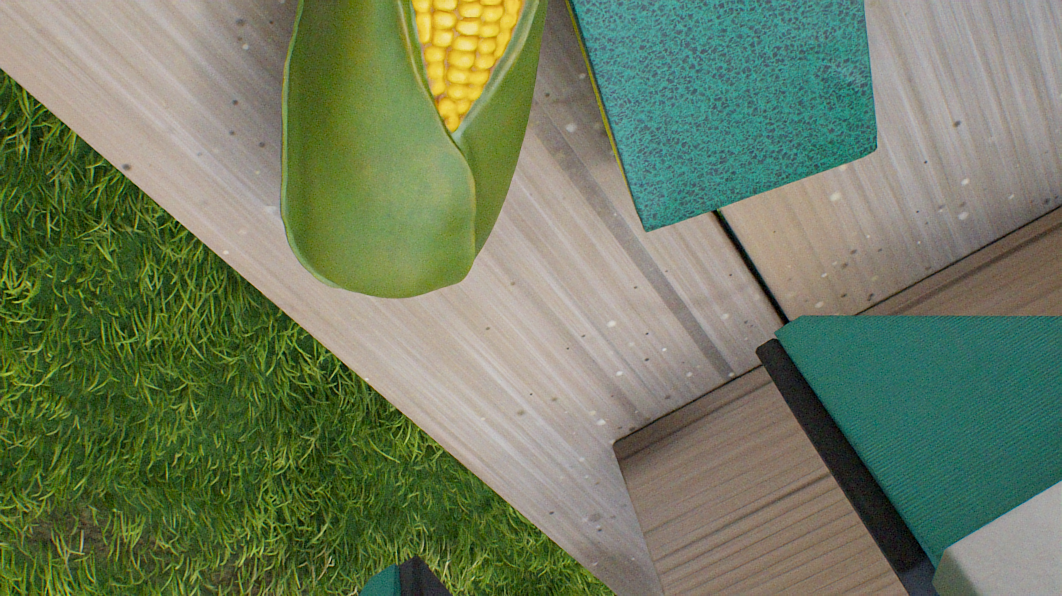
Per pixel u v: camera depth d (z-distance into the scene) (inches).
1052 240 17.04
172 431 62.59
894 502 2.91
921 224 16.91
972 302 17.14
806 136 13.40
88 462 61.19
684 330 17.37
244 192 13.89
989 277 17.21
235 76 12.79
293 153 11.68
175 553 68.60
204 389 59.39
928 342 3.31
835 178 15.89
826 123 13.32
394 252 11.82
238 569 72.40
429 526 72.05
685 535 17.39
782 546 16.60
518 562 78.78
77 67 12.29
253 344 58.17
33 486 63.14
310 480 66.57
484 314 16.21
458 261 12.28
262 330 58.99
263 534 70.52
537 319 16.51
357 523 70.21
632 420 18.59
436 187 11.20
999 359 3.05
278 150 13.58
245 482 66.82
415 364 16.59
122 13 11.99
